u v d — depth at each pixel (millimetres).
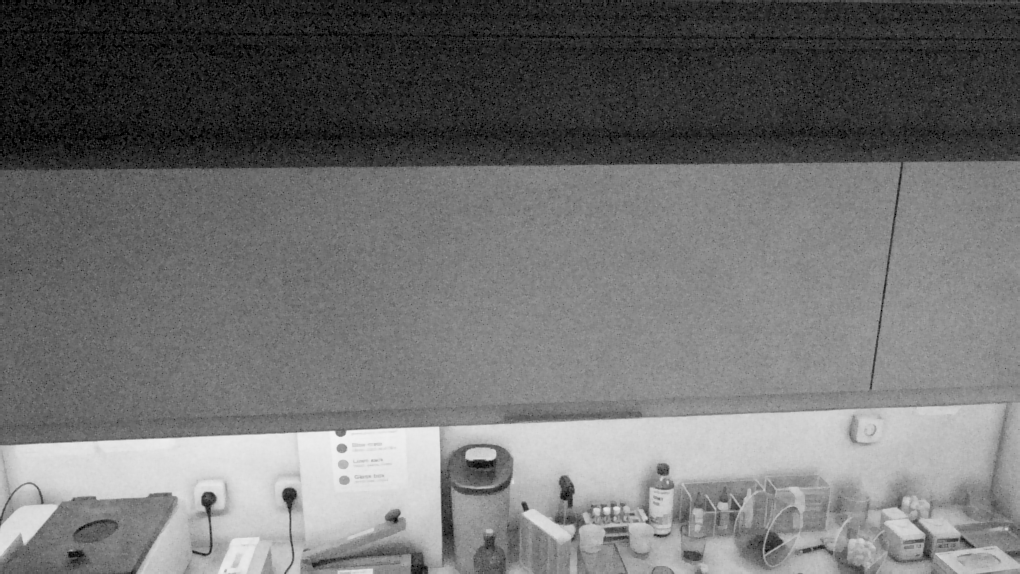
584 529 2234
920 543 2197
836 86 2112
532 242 1514
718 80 2075
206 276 1467
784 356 1637
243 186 1429
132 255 1442
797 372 1651
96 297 1456
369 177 1448
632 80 2052
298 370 1536
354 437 2041
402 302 1520
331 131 2008
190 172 1412
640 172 1498
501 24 1955
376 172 1446
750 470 2385
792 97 2108
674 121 2093
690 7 1940
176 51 1919
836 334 1636
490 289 1531
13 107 1915
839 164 1535
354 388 1558
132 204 1417
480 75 2008
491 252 1511
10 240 1412
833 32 2050
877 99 2134
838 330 1634
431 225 1484
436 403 1585
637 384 1620
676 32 2009
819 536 2325
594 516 2275
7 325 1454
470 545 2093
